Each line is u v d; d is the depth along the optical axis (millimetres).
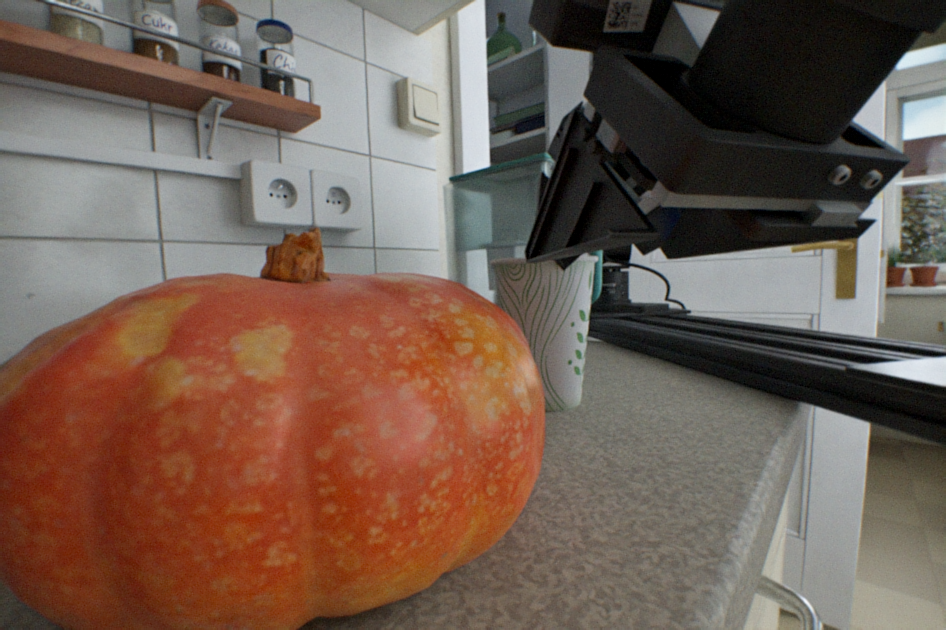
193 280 117
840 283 1039
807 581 1142
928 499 1728
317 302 114
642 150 140
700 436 248
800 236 156
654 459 220
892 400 242
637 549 147
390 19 720
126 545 76
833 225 156
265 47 574
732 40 128
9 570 78
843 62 114
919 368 238
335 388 93
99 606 81
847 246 980
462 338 117
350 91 674
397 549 94
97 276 454
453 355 112
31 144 400
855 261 1015
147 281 489
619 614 119
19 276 407
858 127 159
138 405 81
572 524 164
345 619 120
